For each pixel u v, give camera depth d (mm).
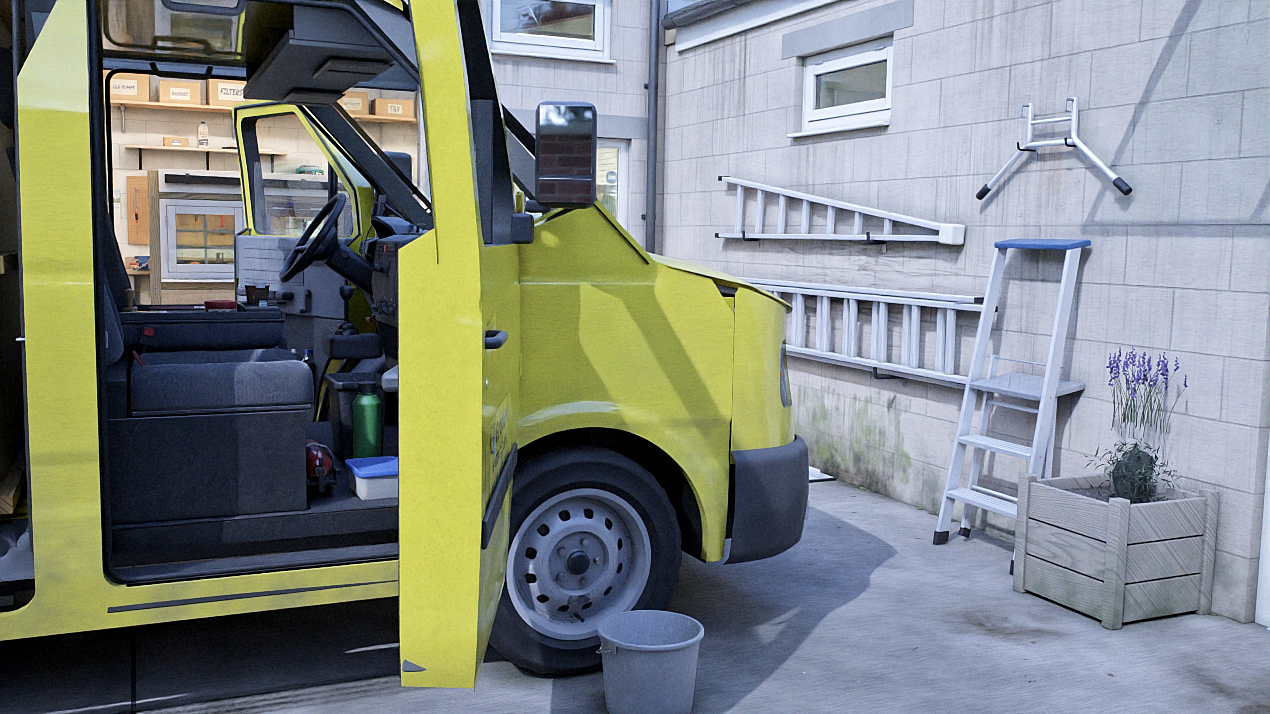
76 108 2598
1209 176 3902
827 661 3415
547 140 2877
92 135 2652
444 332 2027
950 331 5001
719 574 4277
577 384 3143
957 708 3088
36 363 2586
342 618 3713
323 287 4813
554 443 3287
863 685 3236
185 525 2945
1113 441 4316
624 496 3258
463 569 2073
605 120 7687
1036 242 4501
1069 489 4166
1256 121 3734
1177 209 4025
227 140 10620
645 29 7742
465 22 2569
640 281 3194
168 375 2920
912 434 5438
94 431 2651
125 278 3710
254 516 3022
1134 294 4208
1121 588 3729
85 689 3105
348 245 4679
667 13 7795
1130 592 3767
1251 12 3741
